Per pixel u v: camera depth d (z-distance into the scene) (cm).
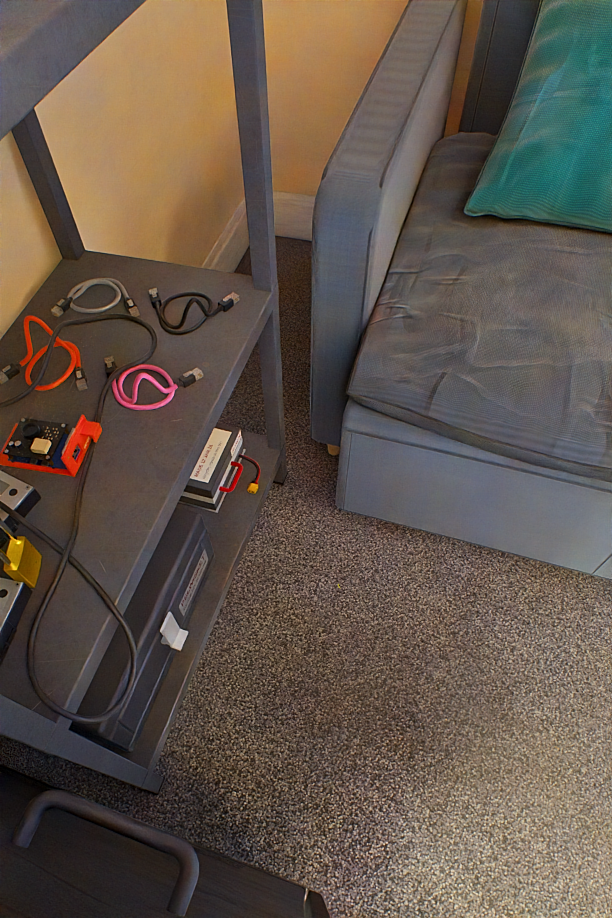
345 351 91.5
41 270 85.7
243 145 61.9
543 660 100.1
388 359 79.3
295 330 140.8
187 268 82.1
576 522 86.8
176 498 66.6
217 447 103.4
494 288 82.6
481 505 91.4
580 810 89.0
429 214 92.2
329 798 92.9
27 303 85.0
